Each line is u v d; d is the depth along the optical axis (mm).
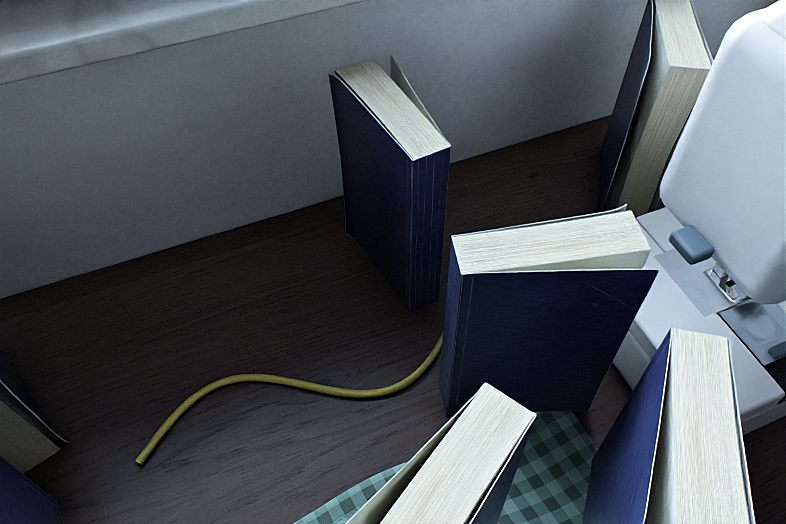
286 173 601
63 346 543
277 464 480
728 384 319
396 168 449
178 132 524
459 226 621
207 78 498
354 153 514
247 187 595
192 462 481
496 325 404
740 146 356
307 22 496
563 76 650
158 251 605
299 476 474
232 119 535
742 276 385
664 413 323
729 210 378
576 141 693
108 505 462
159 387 519
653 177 564
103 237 573
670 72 483
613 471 389
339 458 482
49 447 478
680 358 328
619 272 365
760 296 381
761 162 346
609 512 368
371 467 478
